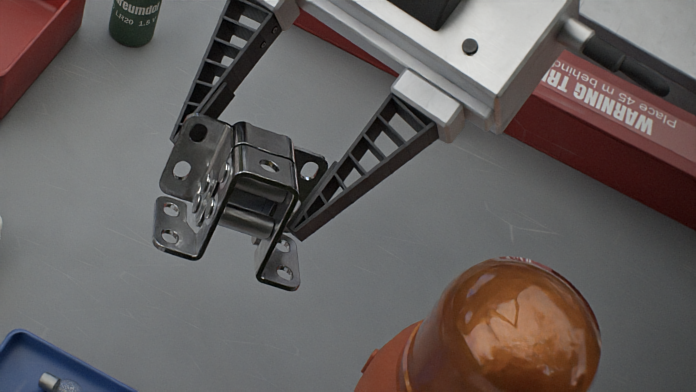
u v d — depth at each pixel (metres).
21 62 0.795
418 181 0.876
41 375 0.698
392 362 0.588
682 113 0.920
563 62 0.921
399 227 0.845
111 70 0.869
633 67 0.467
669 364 0.829
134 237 0.786
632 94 0.919
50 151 0.811
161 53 0.891
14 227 0.768
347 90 0.914
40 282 0.748
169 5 0.923
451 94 0.474
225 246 0.799
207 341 0.751
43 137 0.817
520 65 0.457
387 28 0.472
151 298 0.761
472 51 0.459
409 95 0.473
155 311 0.755
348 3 0.479
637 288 0.864
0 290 0.738
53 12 0.885
